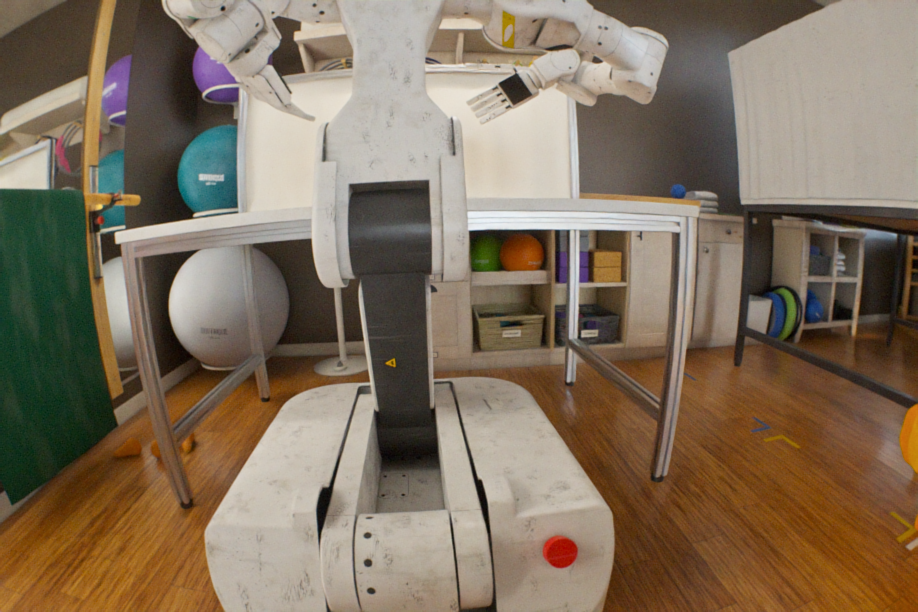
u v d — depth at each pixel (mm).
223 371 2190
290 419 755
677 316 1020
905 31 676
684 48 2244
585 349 1710
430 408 820
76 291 1076
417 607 431
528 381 2007
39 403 861
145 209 1695
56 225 952
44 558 641
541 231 2200
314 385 1998
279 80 589
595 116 2320
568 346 1879
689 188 2462
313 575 441
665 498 1052
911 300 2585
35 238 859
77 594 580
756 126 1637
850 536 718
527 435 692
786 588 641
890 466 931
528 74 968
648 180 2432
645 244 2061
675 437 1384
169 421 963
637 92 744
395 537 456
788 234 2396
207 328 1745
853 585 572
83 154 1176
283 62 2086
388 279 648
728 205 2508
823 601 568
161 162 1793
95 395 1157
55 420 926
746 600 646
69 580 609
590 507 495
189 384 1974
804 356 1517
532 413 774
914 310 2554
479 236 2254
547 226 934
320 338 2476
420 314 690
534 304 2446
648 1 2153
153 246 844
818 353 2148
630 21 2184
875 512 763
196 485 1113
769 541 798
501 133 1701
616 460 1278
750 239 1889
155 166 1741
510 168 1739
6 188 723
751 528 861
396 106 592
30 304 848
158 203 1809
